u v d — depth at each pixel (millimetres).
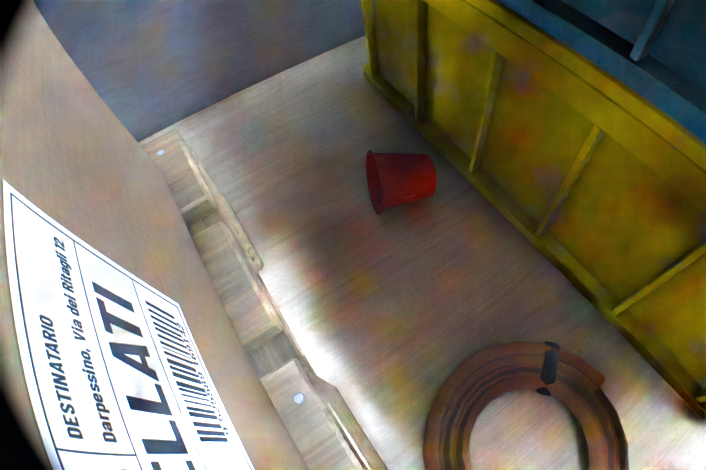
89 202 139
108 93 455
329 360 371
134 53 443
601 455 309
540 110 322
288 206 465
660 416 335
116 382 91
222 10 475
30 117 120
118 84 456
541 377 346
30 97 127
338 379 362
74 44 389
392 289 408
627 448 311
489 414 344
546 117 321
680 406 338
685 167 222
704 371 309
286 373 231
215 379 160
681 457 315
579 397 337
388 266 422
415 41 401
